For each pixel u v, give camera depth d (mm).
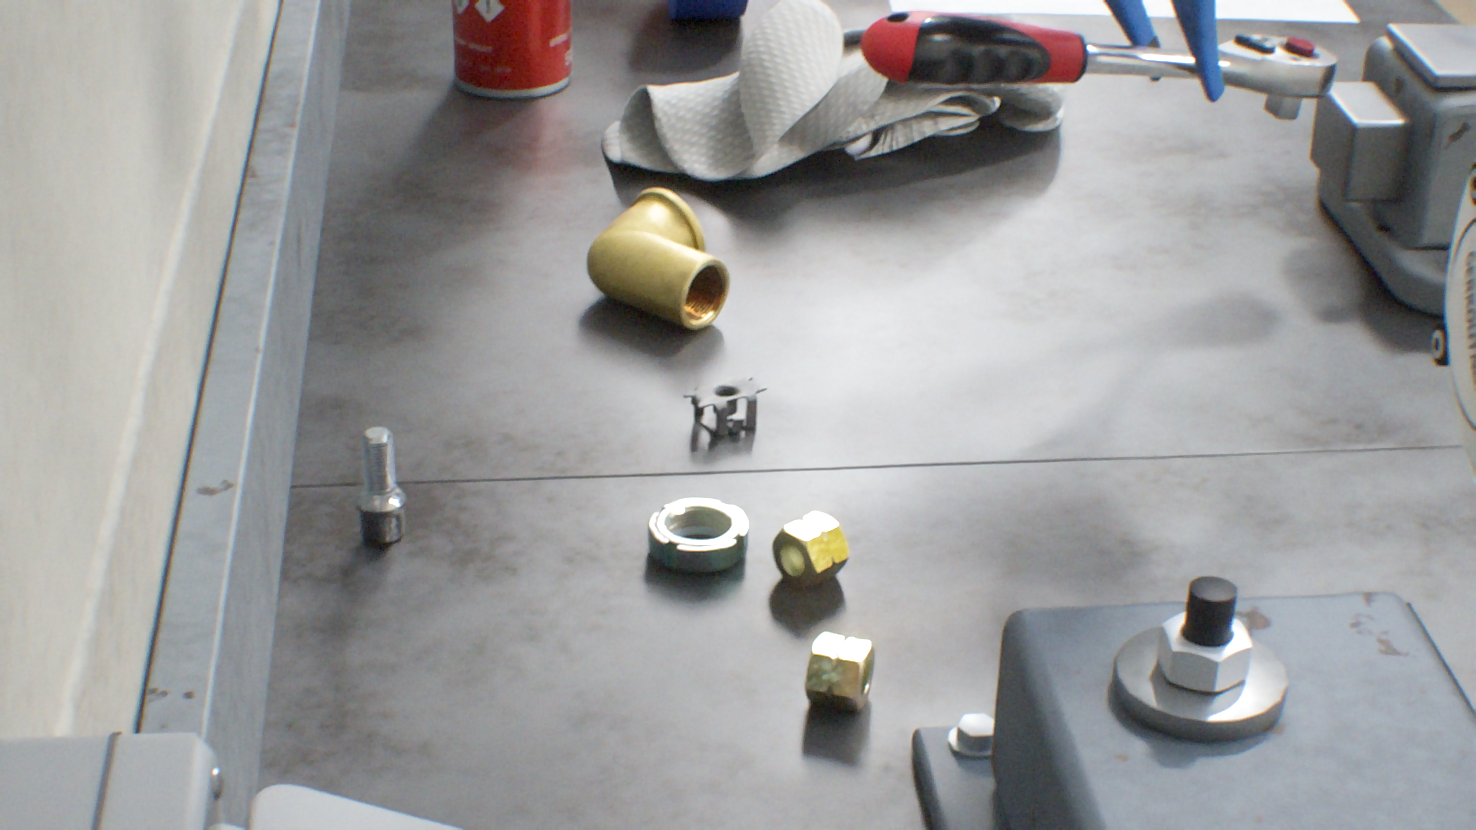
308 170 1090
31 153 536
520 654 850
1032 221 1190
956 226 1182
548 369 1041
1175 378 1046
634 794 781
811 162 1250
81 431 595
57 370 564
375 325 1075
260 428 835
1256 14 1480
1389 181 1125
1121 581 900
